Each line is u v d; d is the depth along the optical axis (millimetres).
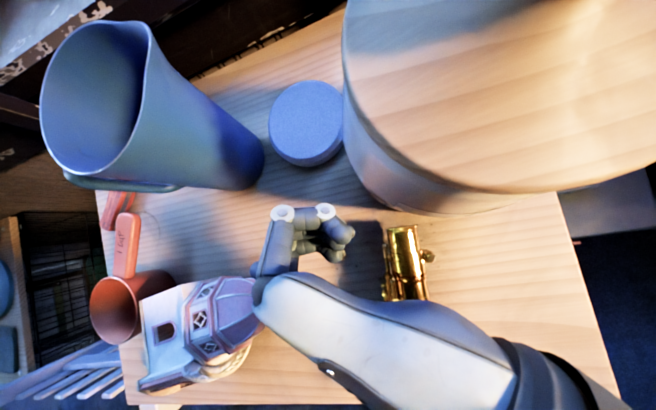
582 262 812
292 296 68
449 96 65
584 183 59
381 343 60
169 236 300
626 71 54
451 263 207
